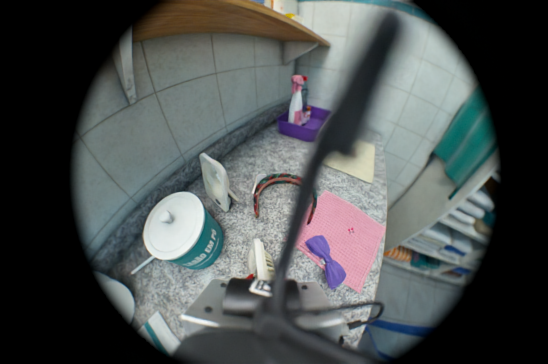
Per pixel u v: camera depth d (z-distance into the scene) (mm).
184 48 213
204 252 212
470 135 267
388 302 694
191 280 215
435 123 482
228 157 507
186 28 158
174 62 214
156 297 165
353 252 278
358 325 63
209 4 94
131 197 236
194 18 125
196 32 203
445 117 426
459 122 338
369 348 334
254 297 72
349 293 214
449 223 392
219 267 247
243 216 342
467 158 290
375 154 563
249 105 544
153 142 261
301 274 249
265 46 440
